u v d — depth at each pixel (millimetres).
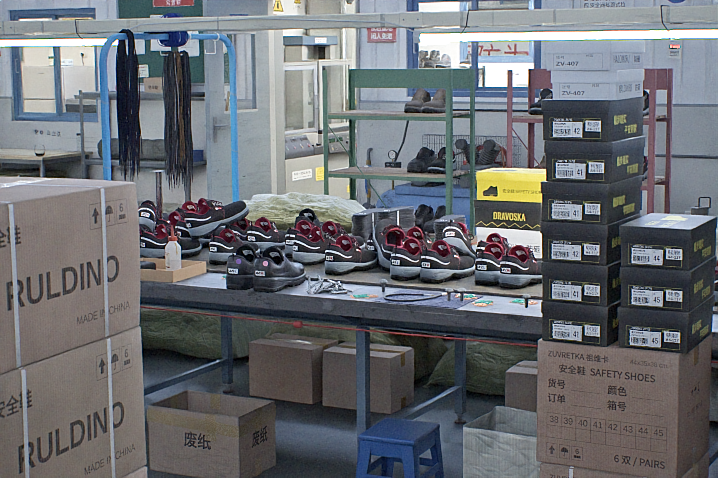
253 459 5239
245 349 7077
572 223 3992
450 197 8047
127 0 11614
